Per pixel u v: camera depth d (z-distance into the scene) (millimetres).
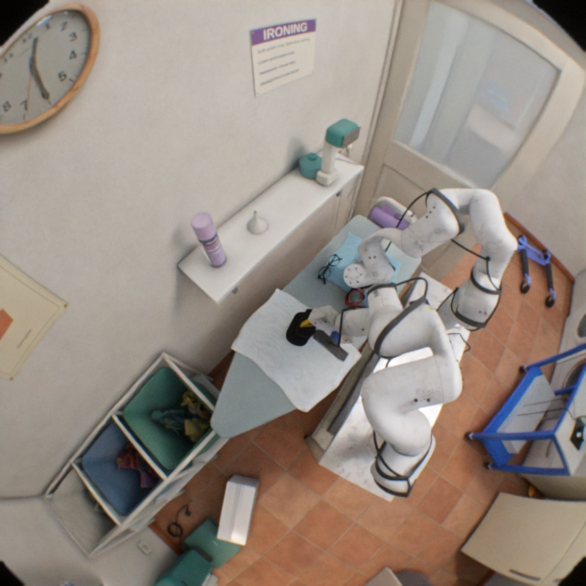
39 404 608
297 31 515
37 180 330
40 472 720
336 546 1358
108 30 227
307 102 789
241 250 864
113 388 938
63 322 574
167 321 1001
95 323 683
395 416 412
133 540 1077
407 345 471
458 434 1633
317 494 1515
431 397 386
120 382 958
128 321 808
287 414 1725
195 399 1245
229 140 672
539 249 2292
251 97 612
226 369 1839
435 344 428
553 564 341
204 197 754
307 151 1006
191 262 848
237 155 738
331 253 1166
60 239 451
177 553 1248
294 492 1521
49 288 487
